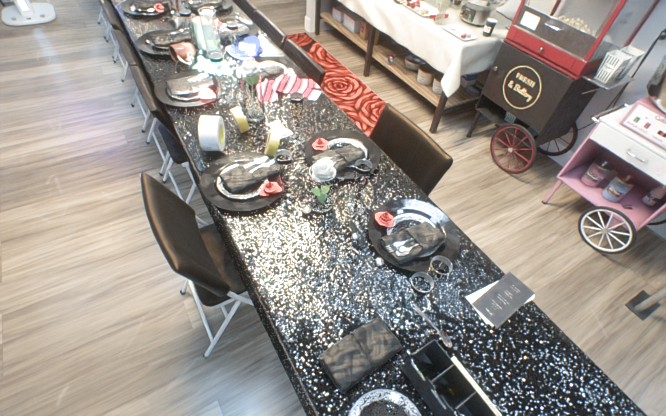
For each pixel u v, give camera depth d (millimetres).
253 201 1302
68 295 1797
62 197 2206
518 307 1114
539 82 2264
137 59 2008
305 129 1636
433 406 884
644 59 2083
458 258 1225
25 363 1577
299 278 1124
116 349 1646
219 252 1513
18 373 1549
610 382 987
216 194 1309
